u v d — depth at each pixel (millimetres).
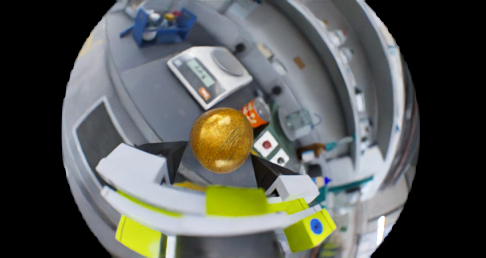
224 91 266
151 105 171
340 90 381
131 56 135
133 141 637
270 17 346
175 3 171
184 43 286
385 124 228
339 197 1082
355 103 279
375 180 537
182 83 241
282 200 65
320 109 587
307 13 161
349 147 595
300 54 438
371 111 353
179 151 86
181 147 91
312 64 441
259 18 372
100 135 362
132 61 139
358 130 329
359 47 192
